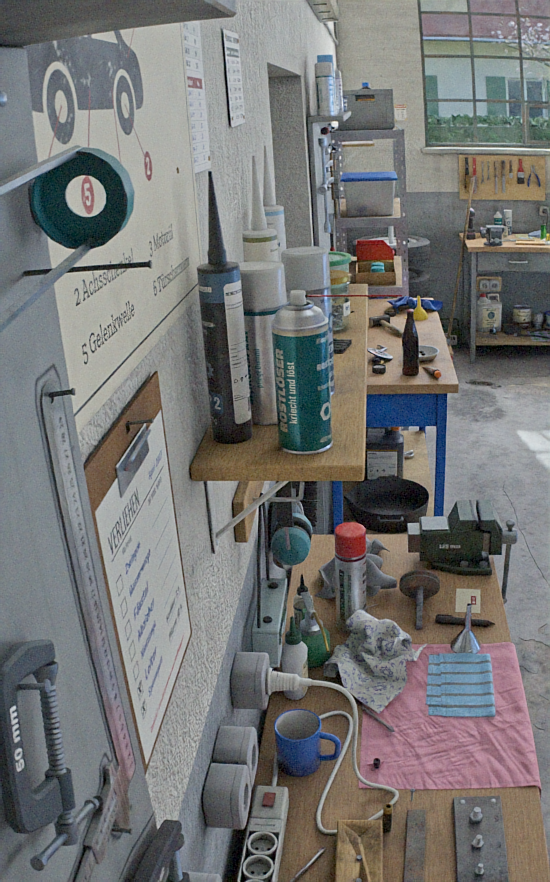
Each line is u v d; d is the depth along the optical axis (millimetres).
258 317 954
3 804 372
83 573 497
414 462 4077
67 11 293
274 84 2553
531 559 3452
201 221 1000
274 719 1444
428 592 1734
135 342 714
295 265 1008
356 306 1521
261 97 1556
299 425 908
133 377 712
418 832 1162
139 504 701
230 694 1163
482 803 1196
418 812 1201
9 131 387
